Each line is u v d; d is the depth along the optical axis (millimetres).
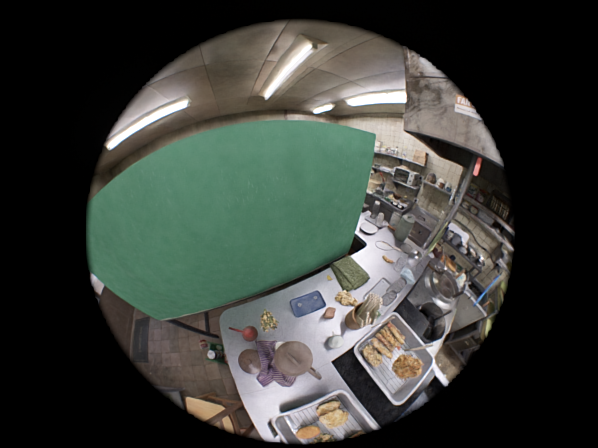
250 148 295
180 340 844
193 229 338
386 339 377
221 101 942
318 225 614
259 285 677
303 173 418
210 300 562
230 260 483
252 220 435
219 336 1033
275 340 428
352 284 617
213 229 377
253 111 1701
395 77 400
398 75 357
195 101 680
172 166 210
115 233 155
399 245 850
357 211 704
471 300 459
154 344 628
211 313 1249
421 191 1539
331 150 407
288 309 561
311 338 445
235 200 367
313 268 843
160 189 219
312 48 254
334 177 487
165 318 464
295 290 645
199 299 517
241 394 218
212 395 408
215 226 376
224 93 767
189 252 369
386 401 156
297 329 481
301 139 341
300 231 578
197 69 250
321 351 395
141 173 160
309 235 622
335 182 504
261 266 599
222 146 258
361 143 438
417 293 749
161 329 851
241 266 532
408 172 1429
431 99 172
